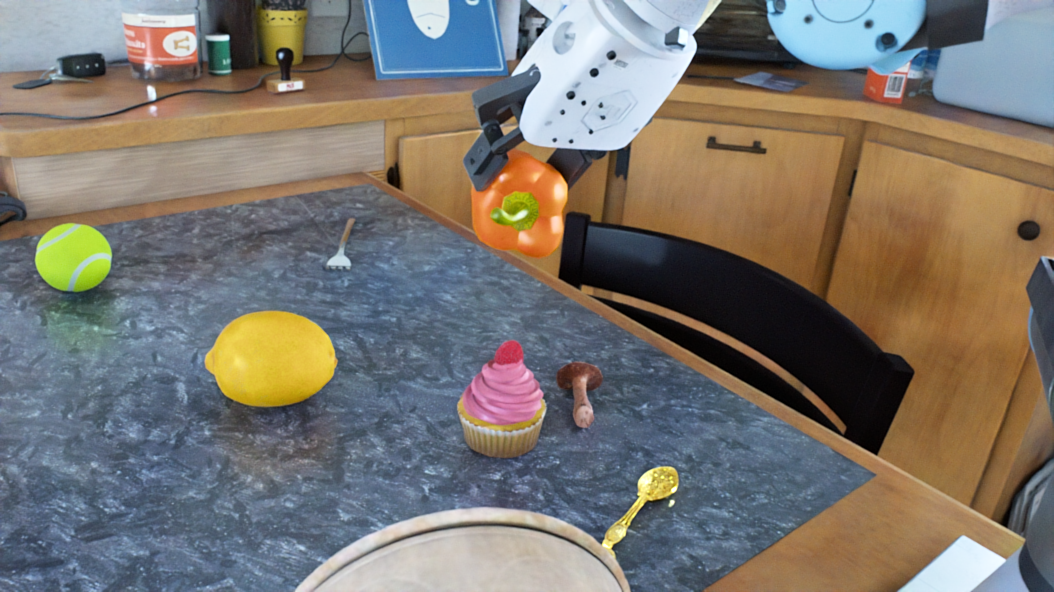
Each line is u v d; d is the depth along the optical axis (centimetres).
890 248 140.2
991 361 130.1
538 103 52.0
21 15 115.6
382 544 29.7
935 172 131.3
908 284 138.9
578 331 77.2
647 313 91.9
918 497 57.3
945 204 131.1
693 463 59.3
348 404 63.4
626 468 58.3
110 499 51.6
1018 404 129.9
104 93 107.7
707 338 87.4
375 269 87.3
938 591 46.7
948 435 138.4
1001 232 125.0
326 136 113.6
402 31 129.5
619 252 91.7
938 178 131.1
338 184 113.3
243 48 127.1
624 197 152.2
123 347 69.0
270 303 78.4
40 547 47.4
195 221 96.8
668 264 88.9
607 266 92.8
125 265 84.2
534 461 58.3
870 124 140.5
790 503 55.8
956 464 138.3
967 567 48.7
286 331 59.8
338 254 88.2
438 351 72.0
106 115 96.6
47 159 92.8
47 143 90.3
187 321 74.0
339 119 111.6
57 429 57.9
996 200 124.6
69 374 64.6
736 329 84.0
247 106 105.8
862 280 145.7
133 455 55.9
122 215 97.3
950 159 130.9
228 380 58.9
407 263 89.4
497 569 28.3
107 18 122.6
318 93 115.6
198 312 75.7
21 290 77.4
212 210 100.5
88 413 60.0
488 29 136.4
